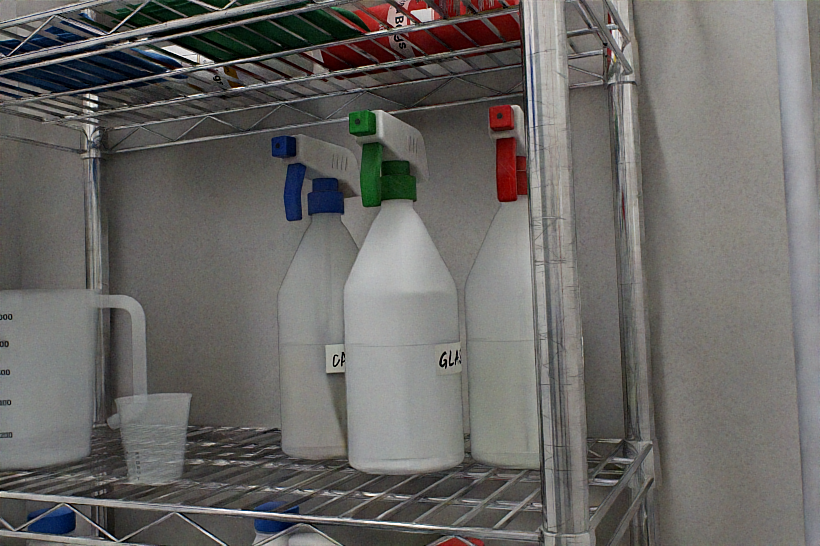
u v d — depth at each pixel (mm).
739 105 691
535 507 500
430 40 715
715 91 699
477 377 603
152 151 944
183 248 922
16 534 575
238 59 690
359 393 591
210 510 509
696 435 699
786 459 670
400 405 577
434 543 450
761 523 677
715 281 695
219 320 900
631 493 683
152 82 765
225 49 674
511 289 585
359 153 835
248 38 657
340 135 845
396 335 579
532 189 432
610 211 732
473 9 602
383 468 578
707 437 695
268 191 879
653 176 718
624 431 723
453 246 792
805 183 616
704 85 703
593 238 738
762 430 678
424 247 602
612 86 696
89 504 550
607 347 730
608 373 730
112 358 960
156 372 934
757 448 679
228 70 799
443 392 588
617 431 725
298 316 655
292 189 658
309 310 652
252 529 877
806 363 612
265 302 877
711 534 692
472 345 608
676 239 709
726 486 688
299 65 801
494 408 590
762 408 678
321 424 646
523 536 429
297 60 797
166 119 908
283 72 785
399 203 615
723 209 694
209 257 908
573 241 429
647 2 724
